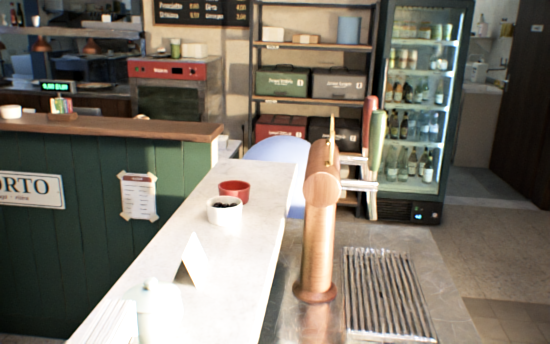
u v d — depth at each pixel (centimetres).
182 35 409.0
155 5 402.2
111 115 411.9
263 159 195.3
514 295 283.7
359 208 387.0
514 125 479.1
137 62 357.6
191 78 356.6
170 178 197.2
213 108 387.8
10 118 201.5
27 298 225.9
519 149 465.9
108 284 217.8
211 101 379.5
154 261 89.2
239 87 417.6
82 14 799.6
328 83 359.5
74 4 792.5
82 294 221.4
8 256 219.4
